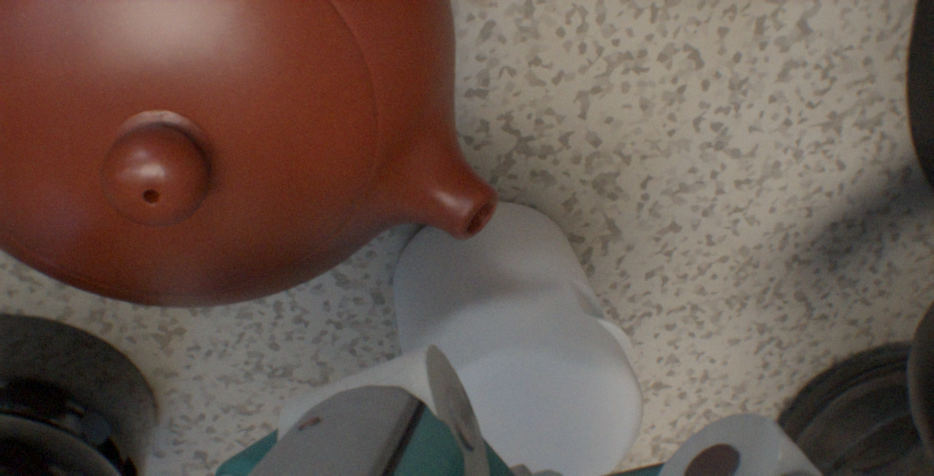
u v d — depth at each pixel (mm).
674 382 259
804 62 208
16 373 195
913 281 253
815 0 200
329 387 97
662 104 208
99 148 121
